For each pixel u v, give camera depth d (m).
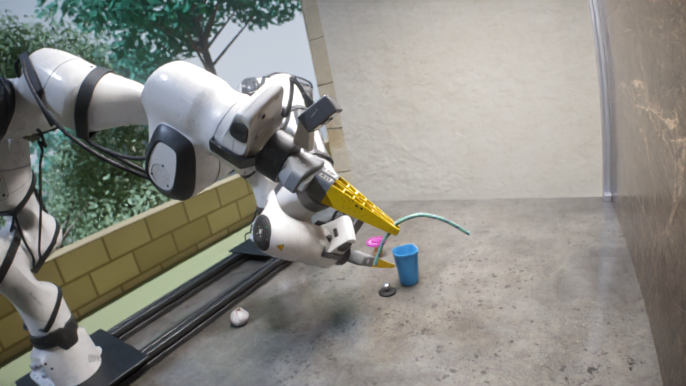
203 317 0.961
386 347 0.764
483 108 1.800
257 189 1.320
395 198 2.242
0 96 0.459
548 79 1.587
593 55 1.441
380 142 2.167
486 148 1.862
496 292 0.866
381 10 1.884
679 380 0.390
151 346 0.843
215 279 1.253
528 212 1.283
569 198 1.319
